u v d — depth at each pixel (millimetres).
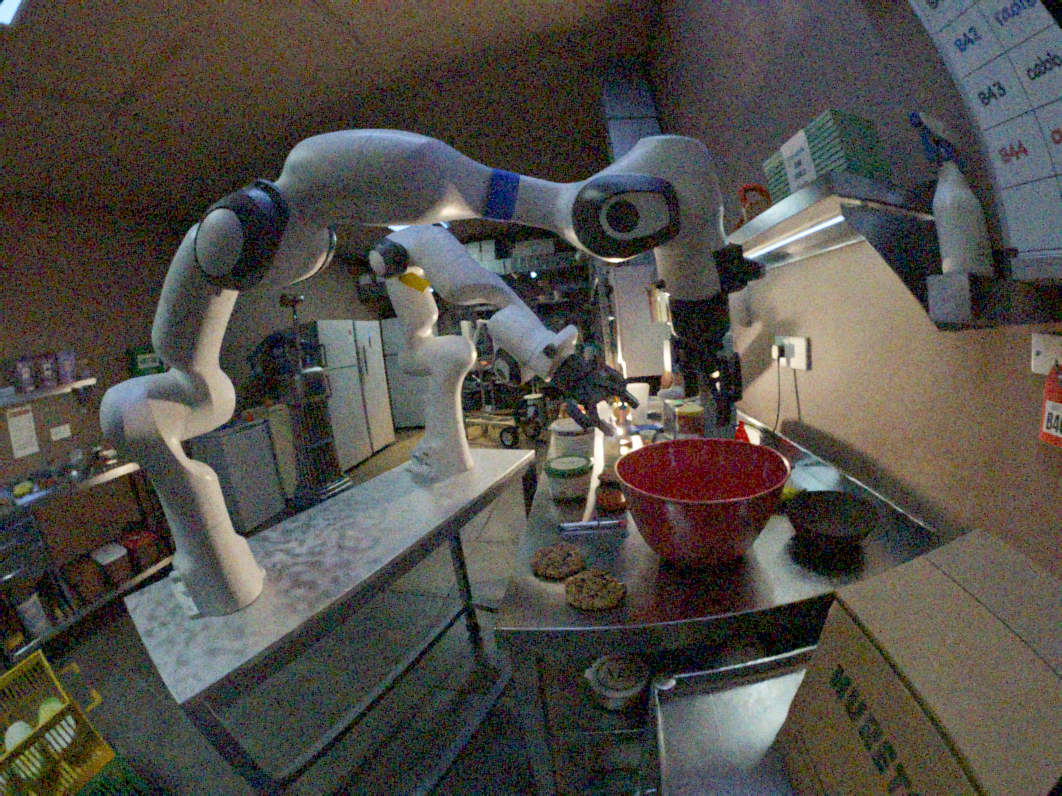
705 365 427
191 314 350
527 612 482
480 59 1532
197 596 412
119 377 1855
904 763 68
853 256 541
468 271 792
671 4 924
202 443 2461
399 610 1693
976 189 194
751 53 622
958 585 134
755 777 191
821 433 748
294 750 799
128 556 1497
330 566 605
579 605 474
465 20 1197
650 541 532
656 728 272
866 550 425
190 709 246
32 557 684
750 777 193
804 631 646
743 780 193
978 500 260
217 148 1634
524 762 845
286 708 987
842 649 174
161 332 342
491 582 1915
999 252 188
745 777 196
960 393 309
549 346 699
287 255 339
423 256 786
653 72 1485
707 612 418
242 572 483
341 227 3915
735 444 636
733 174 1012
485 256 5284
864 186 298
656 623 421
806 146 379
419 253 790
